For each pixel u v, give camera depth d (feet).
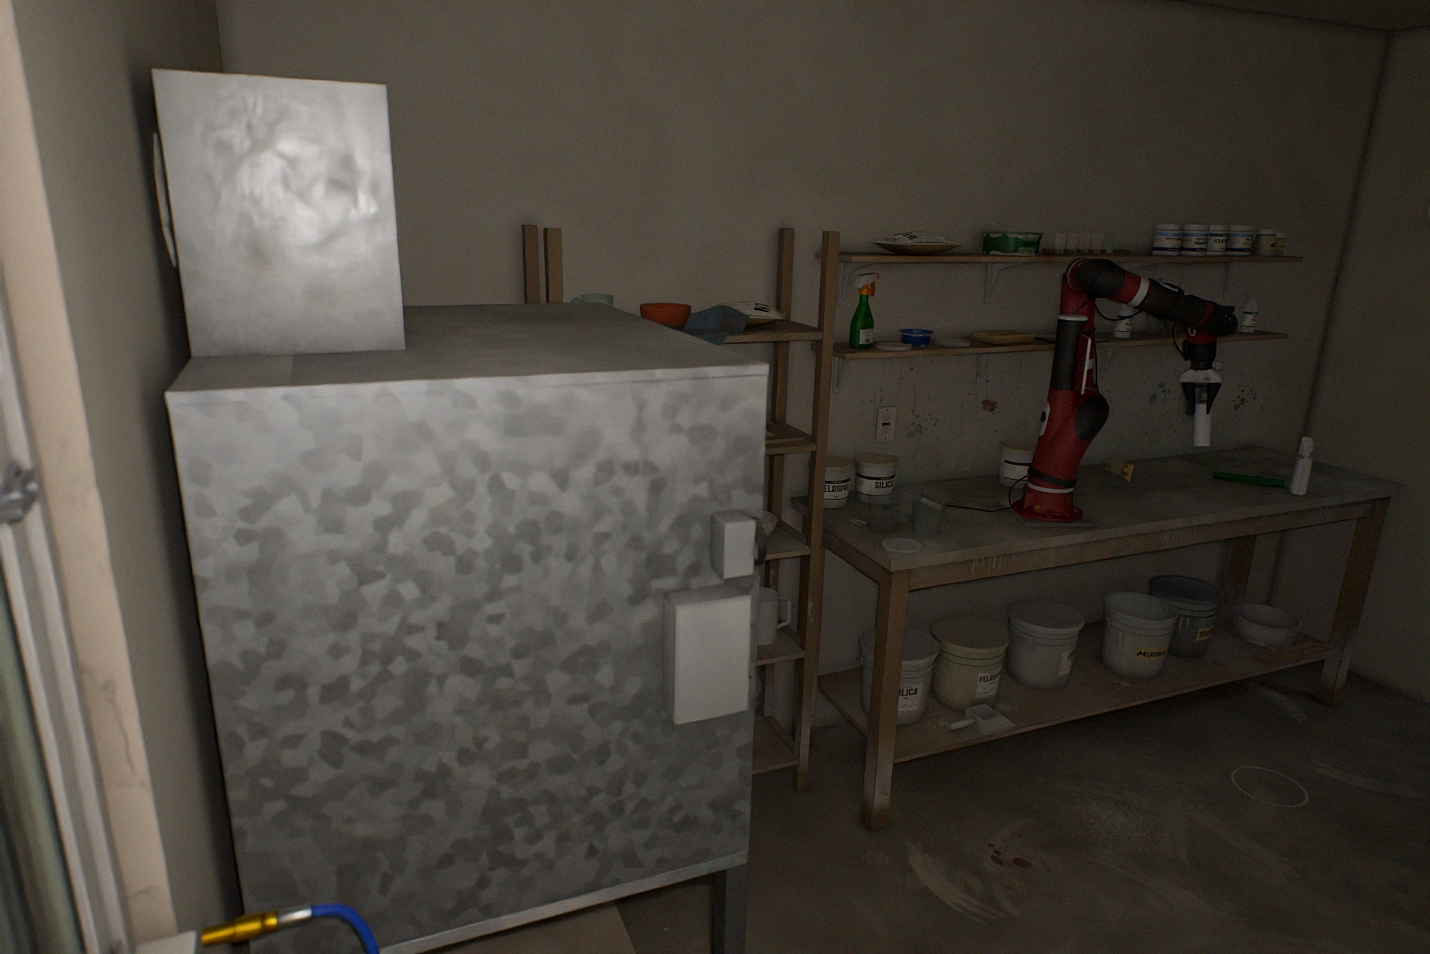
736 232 8.848
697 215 8.651
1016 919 8.058
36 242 1.993
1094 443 11.429
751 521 3.548
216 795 3.407
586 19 7.803
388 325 3.626
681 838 4.024
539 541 3.386
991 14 9.260
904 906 8.178
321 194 3.410
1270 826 9.371
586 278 8.409
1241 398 12.237
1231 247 10.812
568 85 7.892
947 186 9.610
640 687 3.729
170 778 2.650
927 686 9.602
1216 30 10.404
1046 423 9.134
